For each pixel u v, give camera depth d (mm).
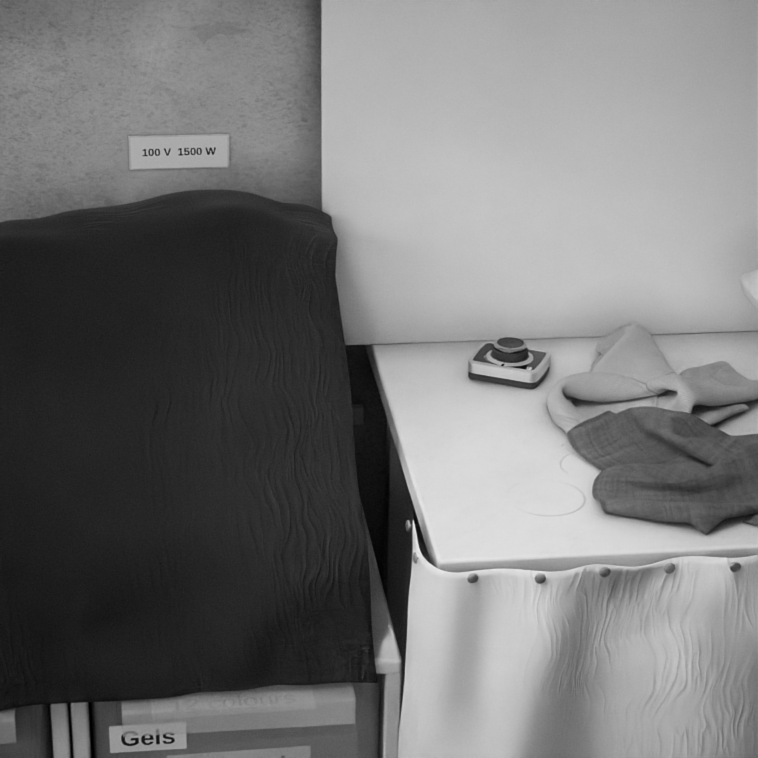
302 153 1804
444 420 1698
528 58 1764
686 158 1815
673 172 1818
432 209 1801
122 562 1582
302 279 1691
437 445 1654
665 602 1516
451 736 1541
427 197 1797
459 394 1746
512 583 1486
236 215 1705
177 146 1785
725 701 1550
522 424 1693
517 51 1760
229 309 1671
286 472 1621
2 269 1670
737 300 1870
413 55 1750
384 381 1768
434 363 1805
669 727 1560
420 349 1833
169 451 1618
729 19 1775
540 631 1496
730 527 1535
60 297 1664
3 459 1602
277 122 1789
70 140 1772
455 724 1536
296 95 1781
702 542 1513
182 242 1687
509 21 1750
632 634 1534
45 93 1751
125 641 1596
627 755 1579
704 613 1516
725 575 1507
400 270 1818
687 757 1570
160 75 1757
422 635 1514
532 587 1486
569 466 1624
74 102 1758
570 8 1753
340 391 1656
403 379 1772
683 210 1832
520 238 1822
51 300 1662
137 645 1597
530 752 1536
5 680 1580
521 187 1805
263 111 1783
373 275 1816
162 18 1736
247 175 1807
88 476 1603
